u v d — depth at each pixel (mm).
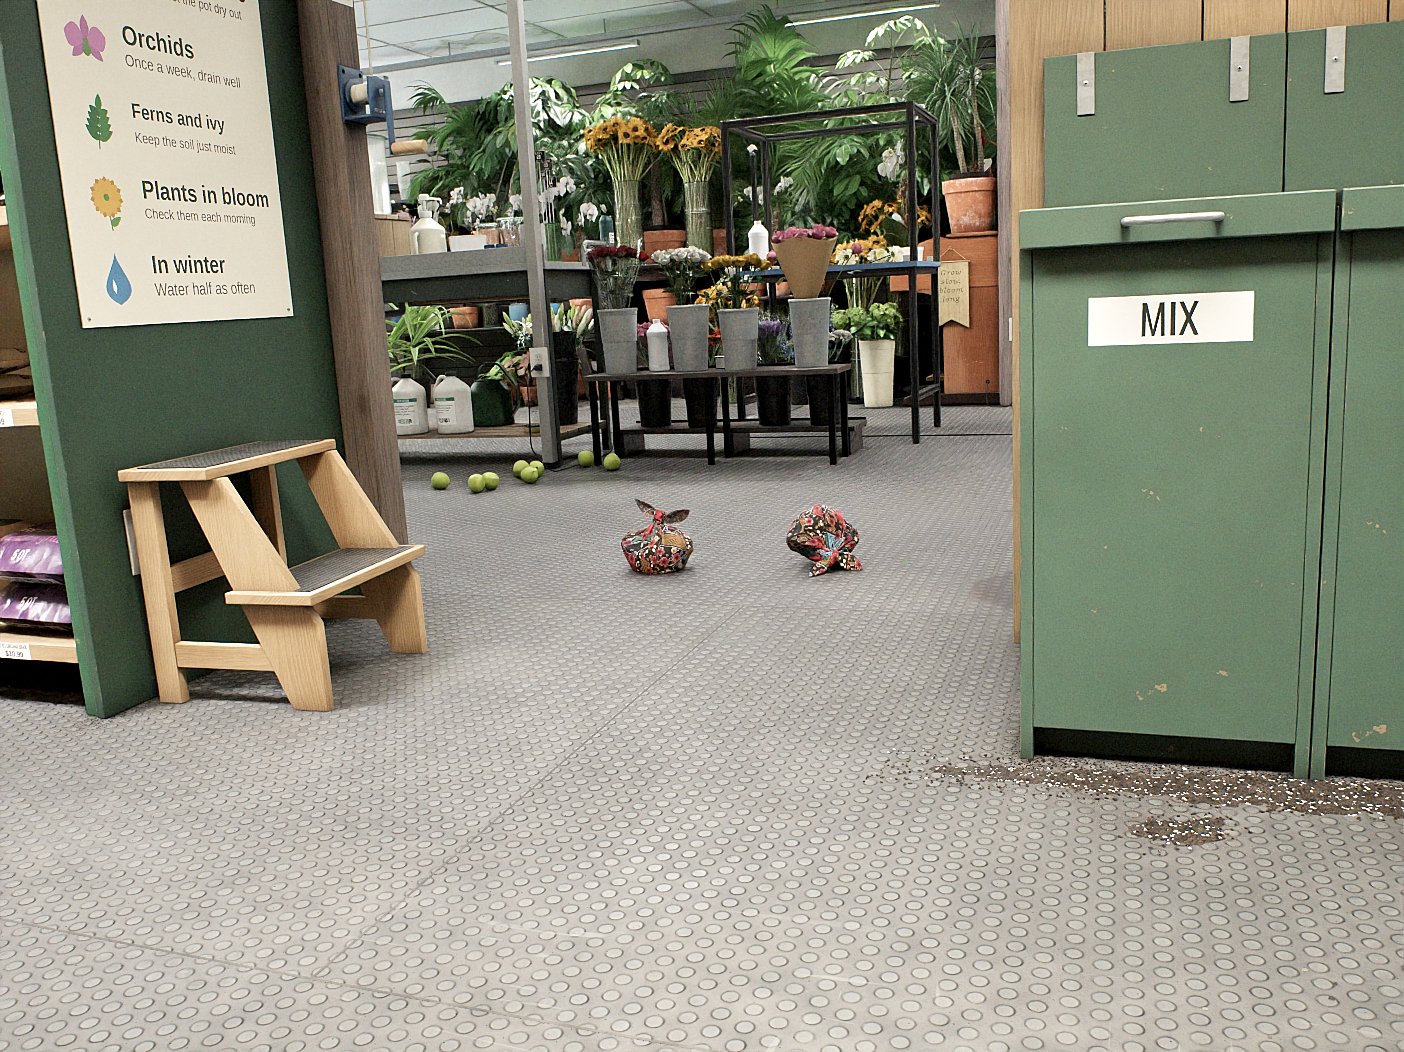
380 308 2679
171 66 2186
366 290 2628
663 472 4667
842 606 2551
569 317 7830
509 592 2844
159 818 1641
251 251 2401
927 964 1186
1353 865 1327
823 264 4524
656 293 8009
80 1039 1131
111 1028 1147
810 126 7596
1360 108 1830
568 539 3445
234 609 2377
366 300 2629
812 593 2675
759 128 8180
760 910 1310
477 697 2087
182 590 2243
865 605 2549
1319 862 1339
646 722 1917
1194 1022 1066
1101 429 1556
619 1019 1124
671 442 5624
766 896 1340
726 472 4574
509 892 1382
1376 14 1824
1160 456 1538
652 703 2006
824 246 4489
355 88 2535
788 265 4550
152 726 2024
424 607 2744
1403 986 1097
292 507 2541
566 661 2269
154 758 1872
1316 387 1458
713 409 5108
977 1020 1090
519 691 2107
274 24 2457
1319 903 1252
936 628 2349
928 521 3412
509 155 8398
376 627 2592
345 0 2535
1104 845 1413
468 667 2265
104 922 1357
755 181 5415
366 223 2623
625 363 4892
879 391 6645
